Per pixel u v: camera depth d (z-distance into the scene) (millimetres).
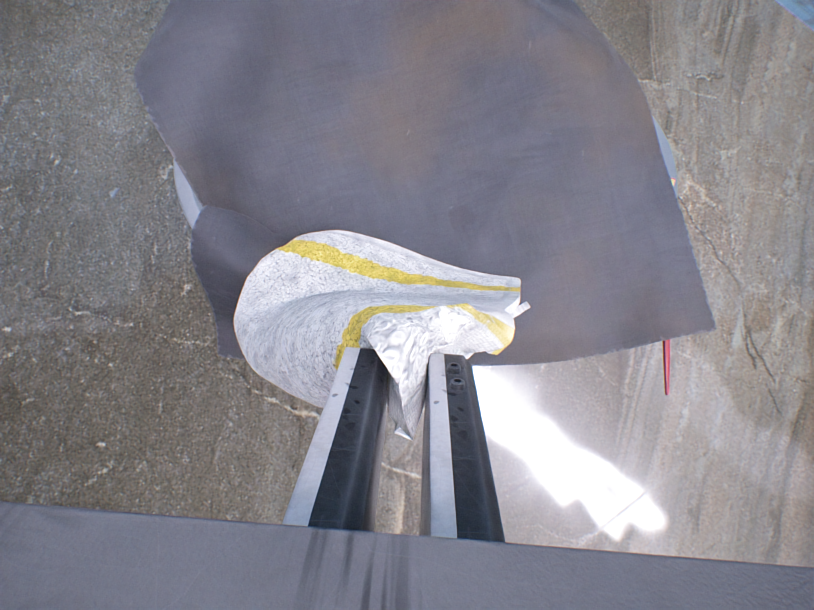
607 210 387
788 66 423
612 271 388
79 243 419
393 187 414
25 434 406
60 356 411
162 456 404
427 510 72
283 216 399
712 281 409
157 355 410
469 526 62
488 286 341
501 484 398
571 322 384
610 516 395
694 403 402
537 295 377
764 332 406
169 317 413
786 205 414
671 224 386
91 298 415
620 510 396
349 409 85
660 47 426
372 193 408
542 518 396
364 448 77
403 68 408
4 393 409
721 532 393
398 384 93
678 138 420
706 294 378
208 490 401
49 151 426
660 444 399
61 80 431
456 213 407
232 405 406
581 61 387
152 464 403
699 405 401
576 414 402
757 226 413
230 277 346
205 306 413
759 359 404
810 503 394
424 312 105
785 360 404
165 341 411
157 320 413
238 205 376
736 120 420
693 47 426
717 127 420
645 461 398
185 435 405
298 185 393
